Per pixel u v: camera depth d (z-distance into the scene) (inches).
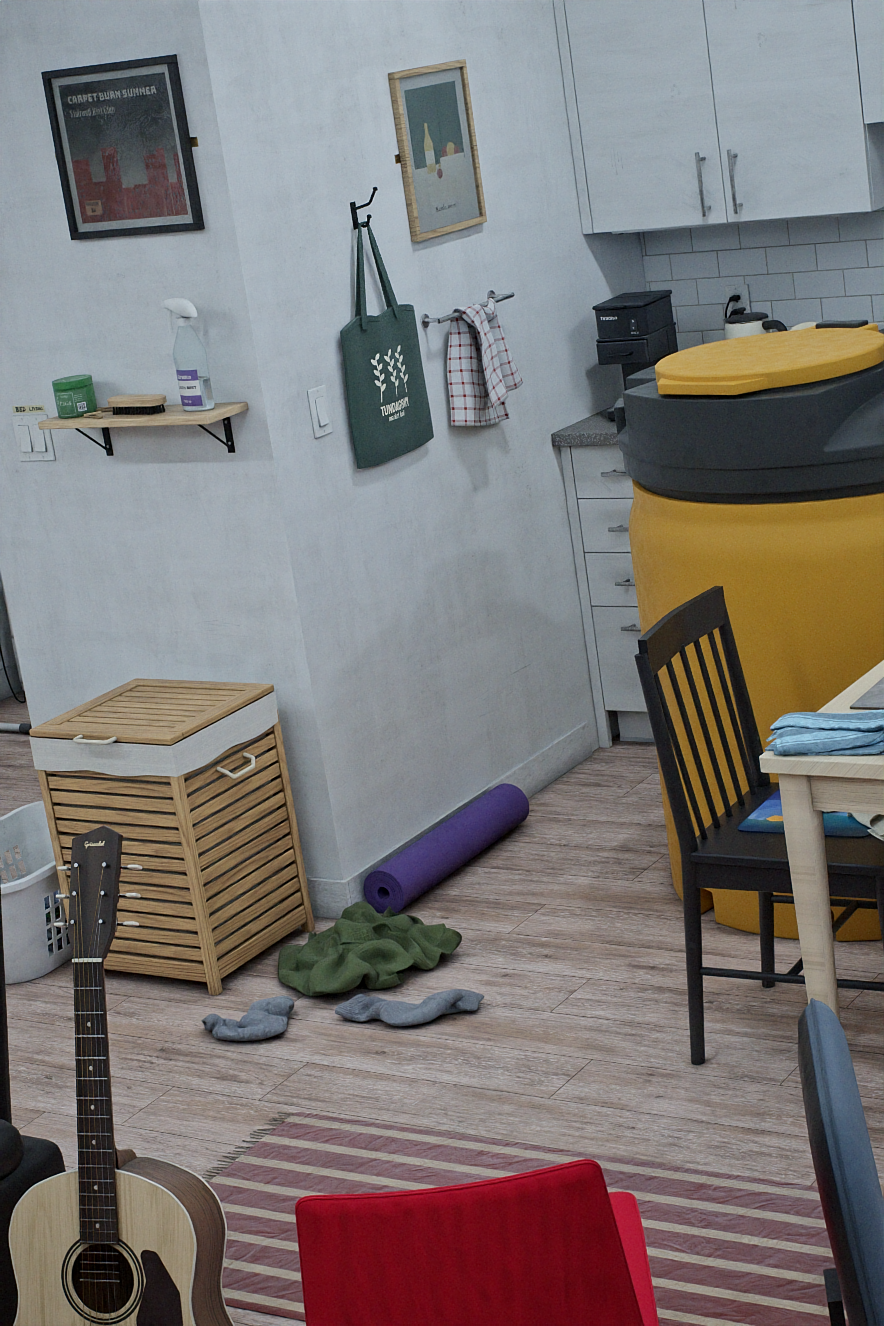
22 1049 212.20
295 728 227.41
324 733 226.77
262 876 222.74
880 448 196.27
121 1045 209.92
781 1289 156.58
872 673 183.37
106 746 215.21
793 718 171.51
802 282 265.07
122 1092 200.64
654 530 210.04
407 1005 206.63
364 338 228.29
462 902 230.64
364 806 232.51
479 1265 112.85
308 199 222.29
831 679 202.01
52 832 222.39
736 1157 174.76
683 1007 200.69
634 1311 116.31
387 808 235.75
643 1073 190.00
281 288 219.31
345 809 229.93
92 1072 133.21
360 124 228.71
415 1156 181.70
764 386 198.19
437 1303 113.88
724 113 250.20
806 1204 166.51
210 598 228.18
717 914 216.27
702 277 271.38
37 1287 134.73
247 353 217.01
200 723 214.31
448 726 244.32
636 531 213.88
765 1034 193.54
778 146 248.11
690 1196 169.90
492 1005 206.67
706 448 201.00
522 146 252.81
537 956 215.46
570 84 258.68
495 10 247.71
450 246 242.08
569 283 261.58
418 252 237.40
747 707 194.97
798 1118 179.11
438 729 242.82
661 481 206.76
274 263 218.34
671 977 206.86
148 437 226.26
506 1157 179.44
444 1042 200.89
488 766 250.82
